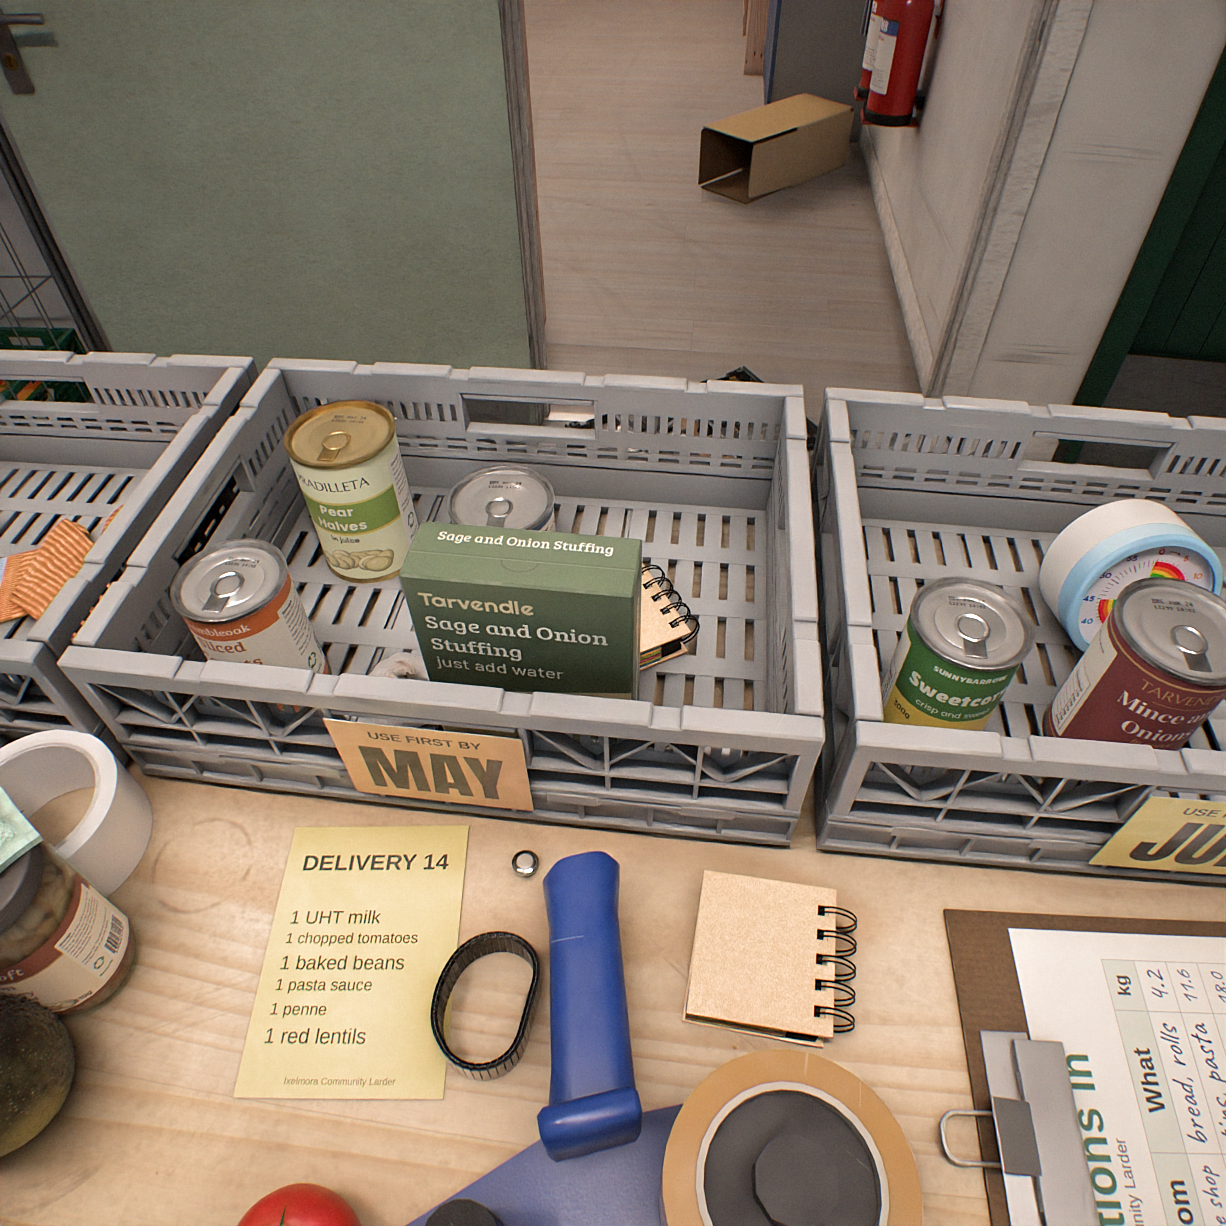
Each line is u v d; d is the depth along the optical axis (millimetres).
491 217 1696
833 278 2742
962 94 2098
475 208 1680
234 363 620
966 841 452
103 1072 402
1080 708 475
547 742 443
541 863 478
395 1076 401
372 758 452
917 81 2462
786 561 496
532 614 409
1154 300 1953
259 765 480
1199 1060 394
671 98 4047
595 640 417
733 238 2951
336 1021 419
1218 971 423
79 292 1844
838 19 3264
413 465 671
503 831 491
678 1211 318
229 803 505
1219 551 624
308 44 1442
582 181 3325
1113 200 1596
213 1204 364
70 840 435
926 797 424
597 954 397
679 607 582
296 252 1731
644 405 602
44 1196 364
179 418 663
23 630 586
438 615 420
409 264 1764
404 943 446
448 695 411
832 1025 394
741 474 638
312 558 633
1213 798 483
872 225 3024
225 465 552
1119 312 1751
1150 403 2132
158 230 1679
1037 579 607
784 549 548
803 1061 355
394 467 566
